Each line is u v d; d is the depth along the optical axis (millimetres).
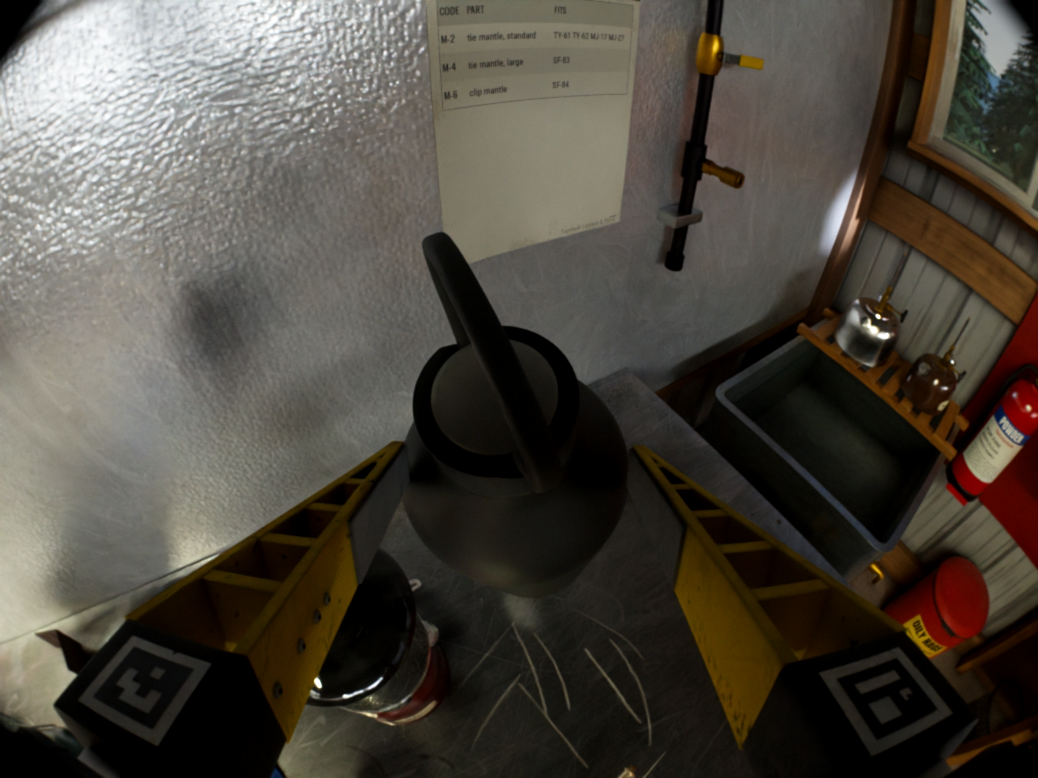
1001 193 617
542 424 70
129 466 414
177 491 477
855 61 658
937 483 1150
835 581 64
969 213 801
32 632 393
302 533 90
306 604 67
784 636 66
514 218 524
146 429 407
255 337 434
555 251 594
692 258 771
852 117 778
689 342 953
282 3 250
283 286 420
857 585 1367
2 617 338
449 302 106
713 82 491
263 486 559
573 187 539
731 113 593
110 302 313
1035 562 753
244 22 244
